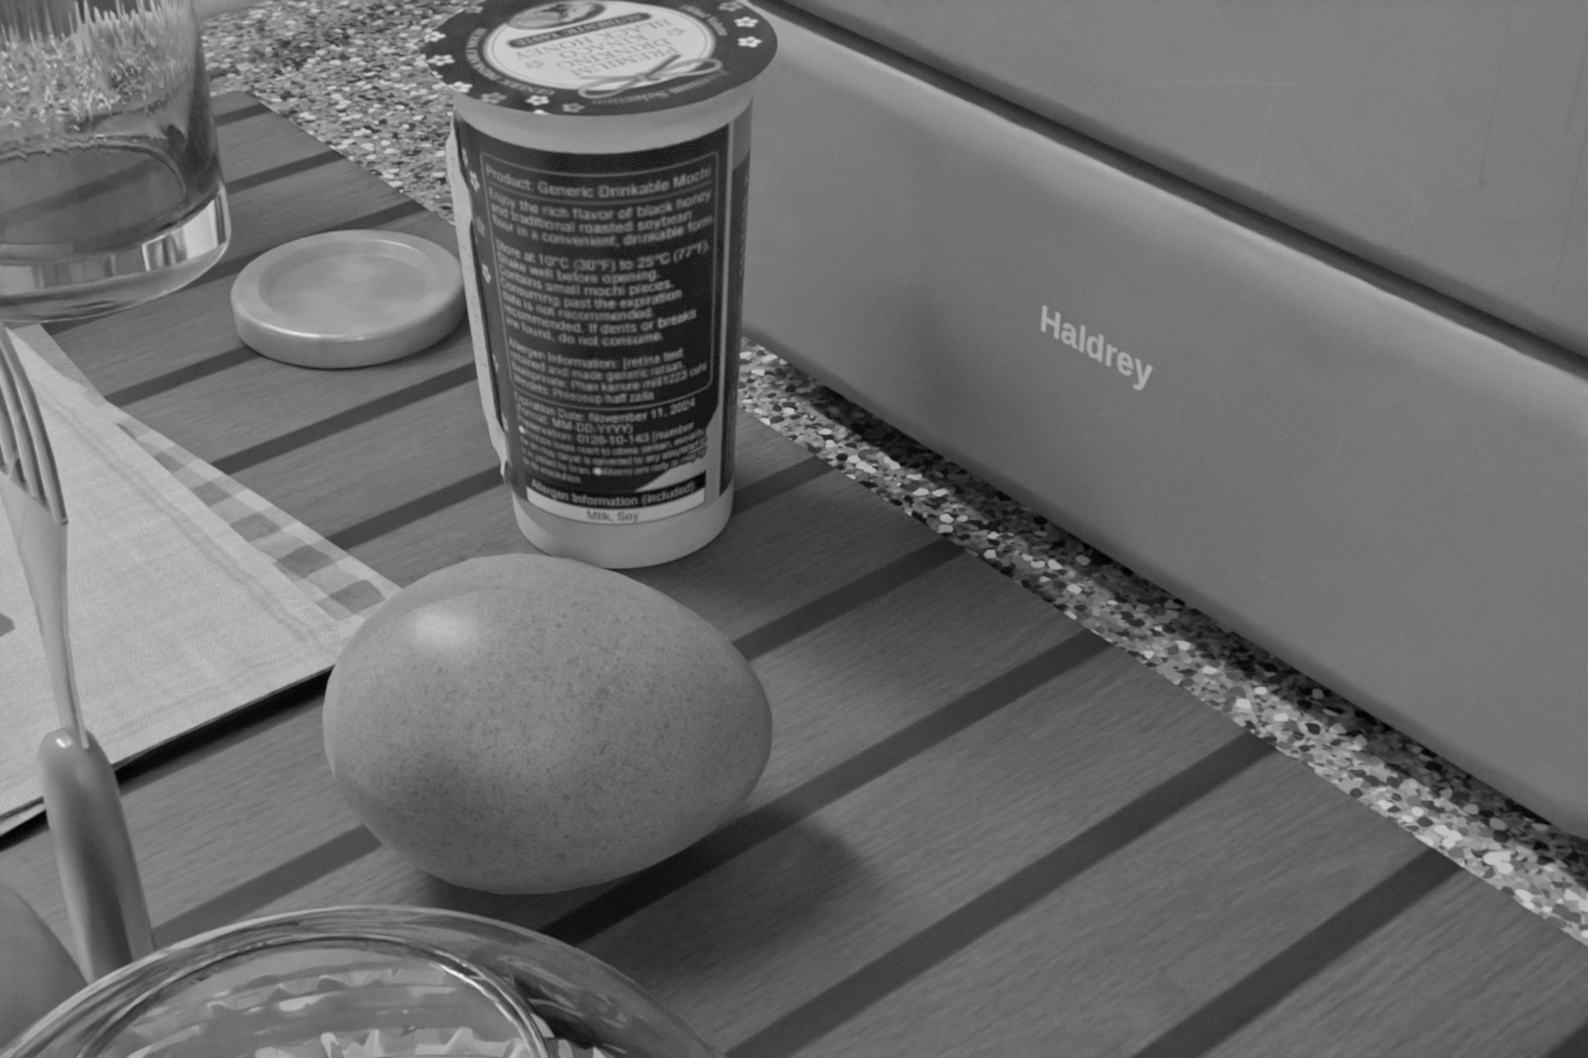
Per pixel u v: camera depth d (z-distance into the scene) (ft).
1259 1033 1.262
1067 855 1.383
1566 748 1.312
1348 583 1.401
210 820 1.412
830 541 1.663
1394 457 1.336
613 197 1.455
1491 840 1.400
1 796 1.409
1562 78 1.158
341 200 2.134
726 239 1.524
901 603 1.599
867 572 1.630
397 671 1.255
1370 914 1.339
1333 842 1.391
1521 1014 1.273
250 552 1.627
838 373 1.744
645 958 1.312
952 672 1.533
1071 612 1.598
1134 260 1.448
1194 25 1.339
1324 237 1.326
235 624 1.555
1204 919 1.336
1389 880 1.363
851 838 1.396
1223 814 1.413
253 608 1.571
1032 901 1.350
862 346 1.708
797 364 1.793
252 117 2.291
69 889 1.185
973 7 1.481
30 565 1.084
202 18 2.378
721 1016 1.274
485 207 1.502
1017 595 1.606
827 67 1.629
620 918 1.339
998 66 1.483
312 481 1.732
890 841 1.394
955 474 1.747
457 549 1.656
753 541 1.663
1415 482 1.330
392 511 1.698
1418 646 1.374
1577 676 1.287
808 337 1.758
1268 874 1.368
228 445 1.775
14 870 1.375
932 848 1.388
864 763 1.455
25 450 1.035
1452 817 1.418
